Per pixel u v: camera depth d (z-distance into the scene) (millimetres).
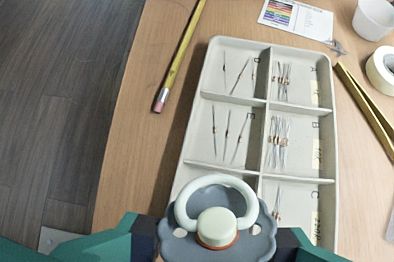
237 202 88
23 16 1284
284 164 180
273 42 260
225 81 221
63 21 1270
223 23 272
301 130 198
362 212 159
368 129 203
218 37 236
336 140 178
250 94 216
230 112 205
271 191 167
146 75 226
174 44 251
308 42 263
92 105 982
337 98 222
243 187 88
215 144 188
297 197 165
